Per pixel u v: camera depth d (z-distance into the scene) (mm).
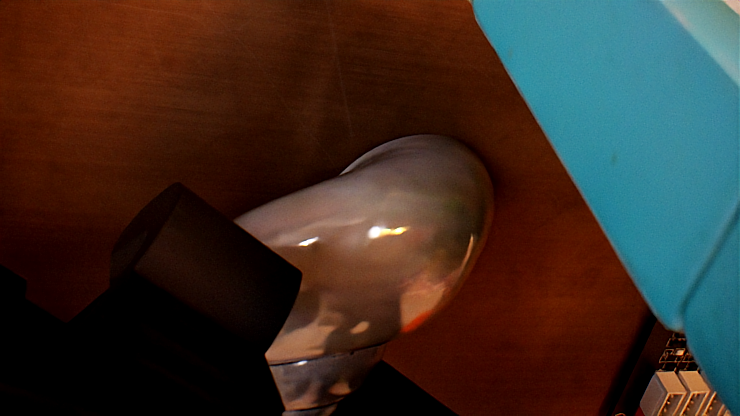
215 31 165
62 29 157
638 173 78
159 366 85
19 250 173
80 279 180
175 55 165
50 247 175
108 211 175
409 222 159
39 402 60
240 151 177
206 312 104
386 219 157
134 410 64
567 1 94
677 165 73
